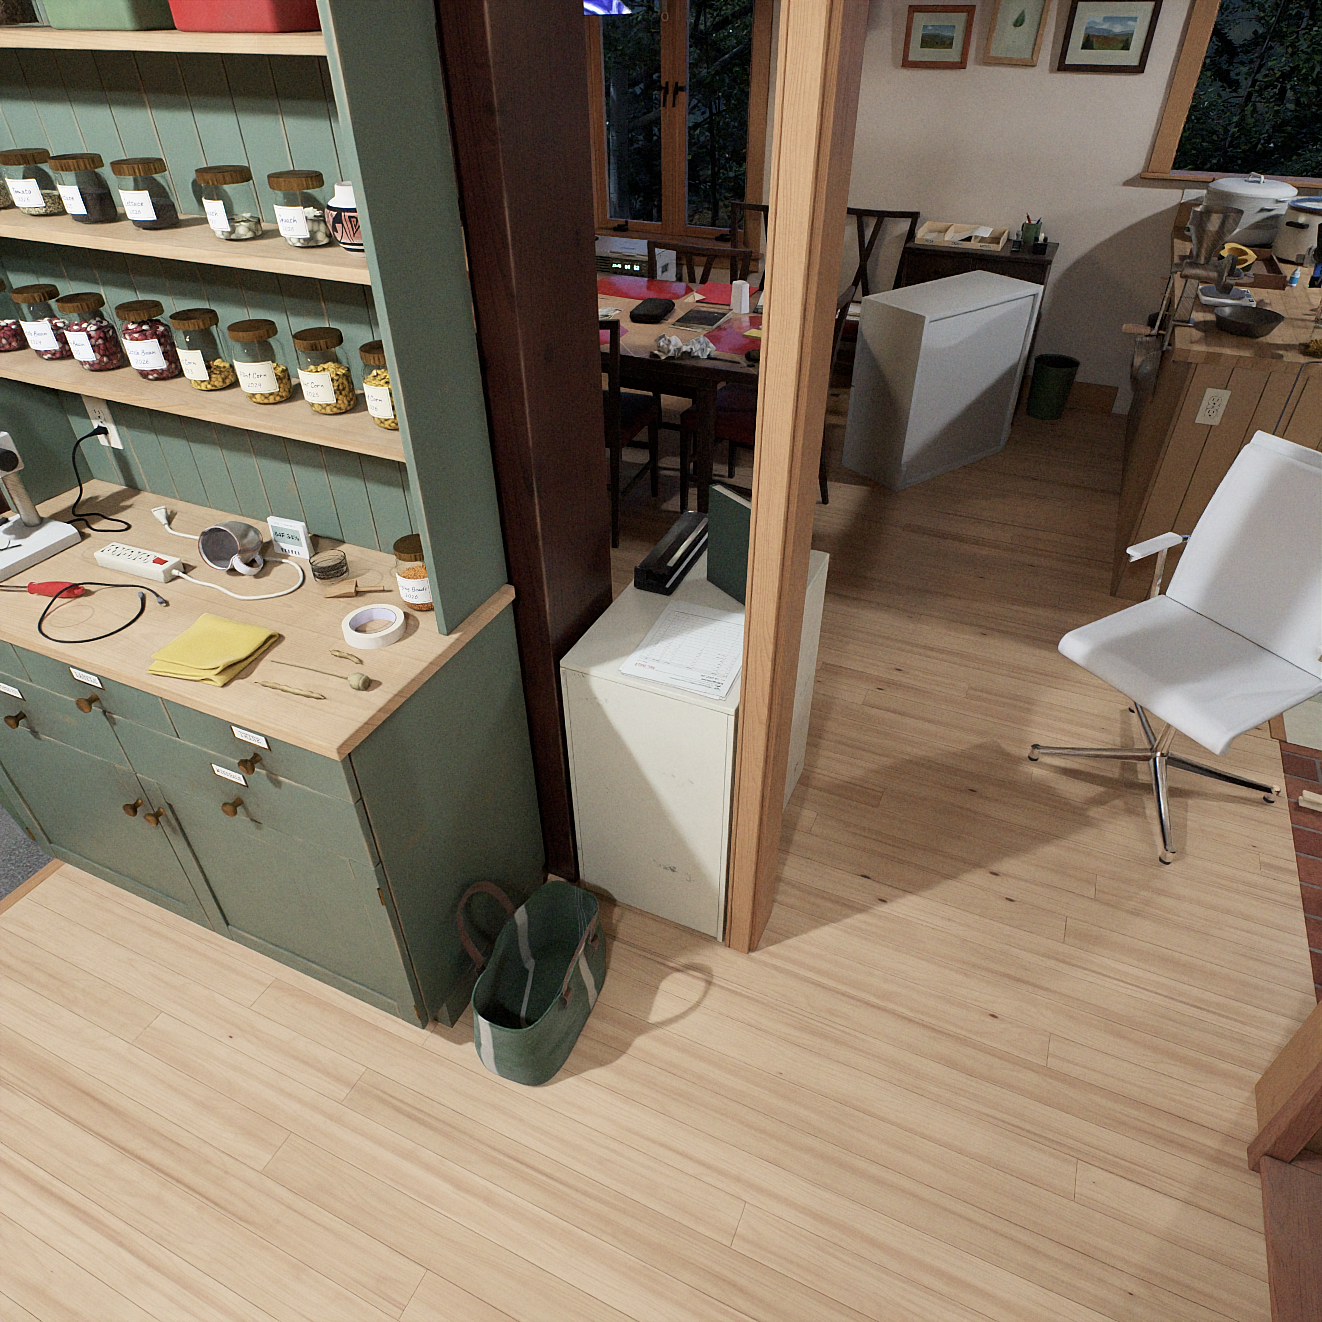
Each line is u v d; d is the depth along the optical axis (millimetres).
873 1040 1904
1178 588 2421
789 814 2426
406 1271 1565
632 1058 1875
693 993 1995
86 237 1385
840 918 2154
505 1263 1574
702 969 2044
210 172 1276
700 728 1733
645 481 4071
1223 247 3513
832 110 1068
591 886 2199
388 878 1559
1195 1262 1570
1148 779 2528
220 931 1988
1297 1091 1578
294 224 1269
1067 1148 1726
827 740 2664
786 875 2260
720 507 1889
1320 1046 1590
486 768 1784
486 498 1556
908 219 4594
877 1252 1585
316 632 1564
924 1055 1877
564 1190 1669
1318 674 2163
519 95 1273
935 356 3702
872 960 2061
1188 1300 1525
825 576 2156
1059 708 2778
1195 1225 1618
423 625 1579
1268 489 2194
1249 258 3343
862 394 3938
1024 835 2363
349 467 1686
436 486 1418
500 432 1546
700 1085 1828
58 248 1685
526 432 1523
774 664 1573
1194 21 3723
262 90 1321
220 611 1618
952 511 3825
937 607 3233
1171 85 3867
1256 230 3724
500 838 1917
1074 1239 1600
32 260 1733
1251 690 2128
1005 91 4132
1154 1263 1570
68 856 2136
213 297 1590
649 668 1766
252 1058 1878
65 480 1998
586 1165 1704
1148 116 3968
